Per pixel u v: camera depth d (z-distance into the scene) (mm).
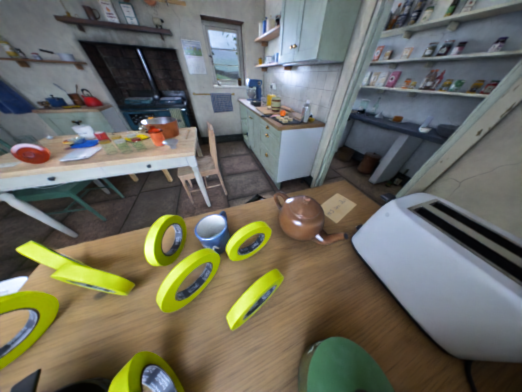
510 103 580
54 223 1197
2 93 1838
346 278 346
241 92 2862
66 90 2060
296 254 388
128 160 1068
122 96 2556
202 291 315
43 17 1663
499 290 180
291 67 1910
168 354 243
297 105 1970
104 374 225
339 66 1258
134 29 1849
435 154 845
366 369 178
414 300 271
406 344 262
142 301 297
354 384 167
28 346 242
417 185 918
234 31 2464
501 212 660
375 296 319
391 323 284
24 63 1780
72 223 1467
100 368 229
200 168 1564
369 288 331
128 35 1950
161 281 327
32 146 922
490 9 1172
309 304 303
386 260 310
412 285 270
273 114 1816
